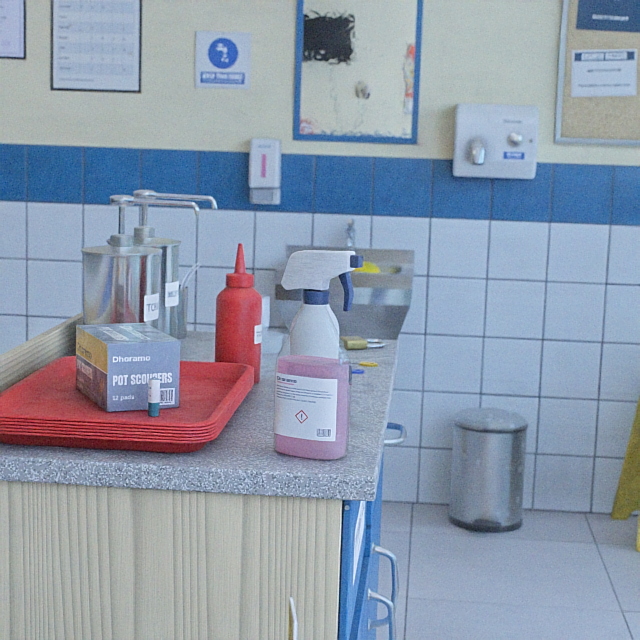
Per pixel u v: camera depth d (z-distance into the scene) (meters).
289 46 4.422
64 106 4.519
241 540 1.552
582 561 4.058
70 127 4.528
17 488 1.567
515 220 4.443
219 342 2.005
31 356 1.912
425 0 4.361
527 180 4.417
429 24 4.371
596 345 4.480
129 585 1.573
